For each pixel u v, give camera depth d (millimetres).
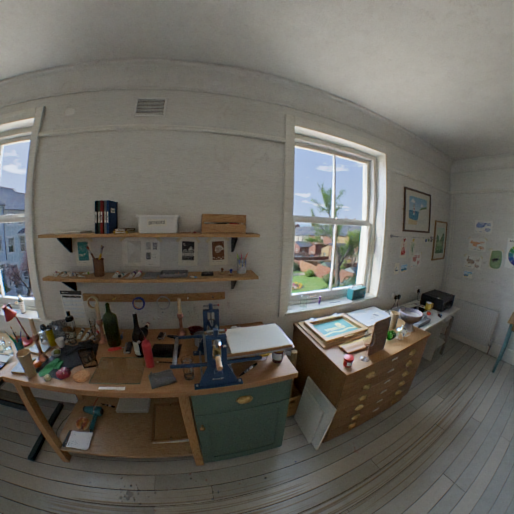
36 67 699
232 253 1561
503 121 1009
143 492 677
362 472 872
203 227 1291
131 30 735
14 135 938
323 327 1636
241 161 1495
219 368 784
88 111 1072
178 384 885
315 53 1032
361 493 714
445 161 2314
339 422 1152
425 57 796
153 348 1155
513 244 1592
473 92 894
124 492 631
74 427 867
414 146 2058
